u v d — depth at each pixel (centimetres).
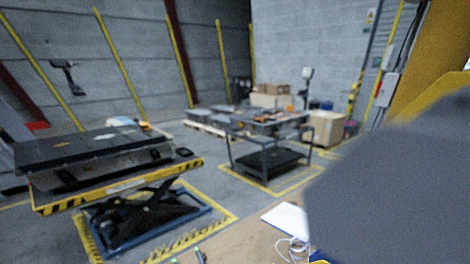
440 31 68.5
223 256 74.5
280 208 97.2
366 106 480.9
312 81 542.9
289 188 295.6
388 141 6.2
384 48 401.1
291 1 474.3
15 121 164.4
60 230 227.1
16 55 508.0
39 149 147.1
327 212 9.9
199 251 74.1
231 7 769.8
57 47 544.2
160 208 209.7
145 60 680.9
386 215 7.7
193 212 244.6
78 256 196.8
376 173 7.1
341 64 473.2
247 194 283.7
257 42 593.6
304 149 420.8
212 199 274.4
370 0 381.7
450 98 10.7
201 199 274.6
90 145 152.4
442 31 68.2
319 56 497.0
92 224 228.5
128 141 159.7
